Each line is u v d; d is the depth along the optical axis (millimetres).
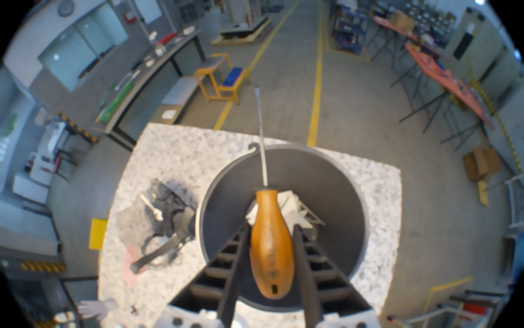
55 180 1902
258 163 315
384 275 349
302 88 1766
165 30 2482
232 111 1712
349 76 1830
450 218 901
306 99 1685
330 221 359
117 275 412
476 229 668
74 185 1663
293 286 250
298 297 201
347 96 1668
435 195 1058
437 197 1043
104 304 283
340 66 1938
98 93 1662
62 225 1344
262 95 1769
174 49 1041
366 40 2423
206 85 1986
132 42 1860
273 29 2702
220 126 1643
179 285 408
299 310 161
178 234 414
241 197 399
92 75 1385
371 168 506
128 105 878
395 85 1738
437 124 1396
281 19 3052
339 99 1654
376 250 393
